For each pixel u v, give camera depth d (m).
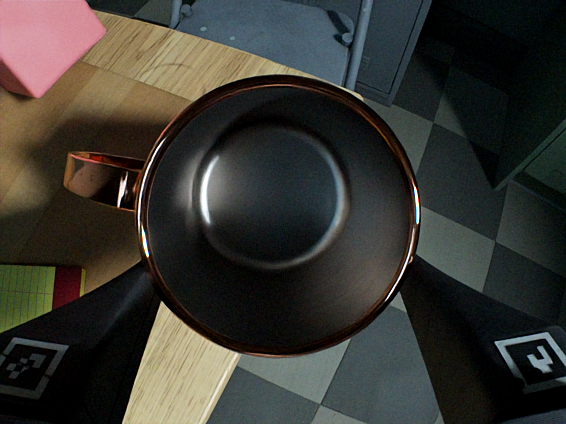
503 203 1.092
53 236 0.257
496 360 0.077
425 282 0.116
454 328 0.093
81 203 0.267
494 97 1.252
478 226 1.062
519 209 1.086
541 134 0.852
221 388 0.230
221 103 0.119
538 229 1.061
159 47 0.331
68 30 0.237
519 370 0.072
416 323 0.121
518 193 1.107
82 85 0.310
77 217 0.263
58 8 0.224
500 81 1.285
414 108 1.213
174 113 0.297
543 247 1.039
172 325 0.241
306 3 0.967
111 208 0.266
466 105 1.229
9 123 0.295
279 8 0.750
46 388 0.068
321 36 0.719
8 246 0.252
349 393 0.890
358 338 0.943
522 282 0.997
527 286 0.993
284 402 0.881
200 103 0.114
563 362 0.072
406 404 0.877
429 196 1.095
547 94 0.878
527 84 1.073
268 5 0.753
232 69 0.320
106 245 0.256
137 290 0.114
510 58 1.233
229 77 0.317
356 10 0.915
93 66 0.318
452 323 0.094
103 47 0.333
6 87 0.292
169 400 0.222
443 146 1.161
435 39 1.350
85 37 0.250
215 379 0.229
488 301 0.101
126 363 0.099
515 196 1.102
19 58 0.216
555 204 1.082
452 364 0.090
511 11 1.077
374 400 0.883
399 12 0.857
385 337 0.944
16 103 0.304
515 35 1.151
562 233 1.057
